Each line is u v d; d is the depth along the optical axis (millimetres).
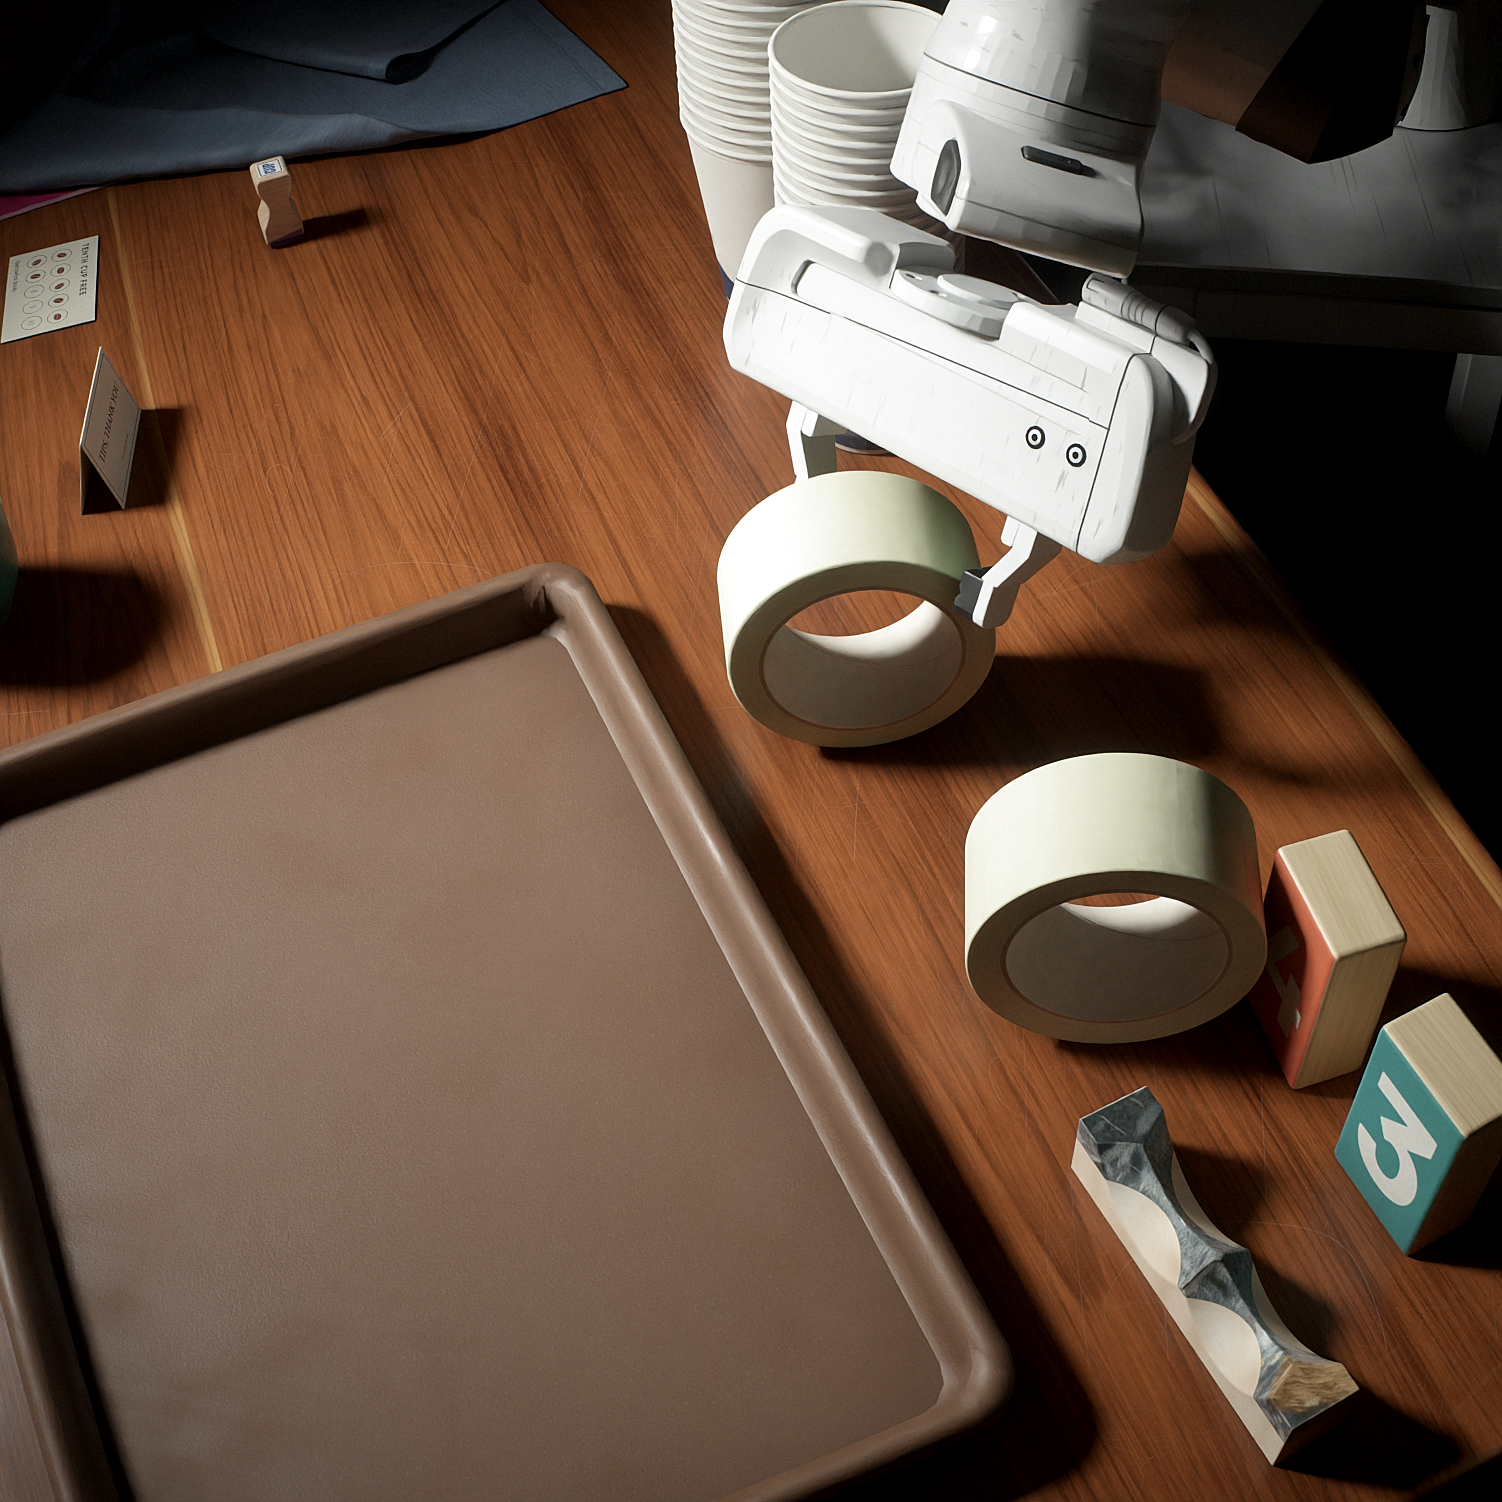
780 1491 602
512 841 800
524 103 1158
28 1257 672
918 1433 613
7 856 803
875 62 852
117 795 822
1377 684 1727
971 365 726
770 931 742
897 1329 659
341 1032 744
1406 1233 659
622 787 815
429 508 932
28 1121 720
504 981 757
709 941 765
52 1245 686
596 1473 629
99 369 950
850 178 812
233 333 1029
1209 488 923
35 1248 682
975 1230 685
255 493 945
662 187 1096
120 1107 724
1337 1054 701
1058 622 869
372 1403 646
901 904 777
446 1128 716
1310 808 798
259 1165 707
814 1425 638
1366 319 1086
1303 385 2384
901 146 705
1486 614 2128
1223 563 890
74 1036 745
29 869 798
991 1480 625
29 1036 745
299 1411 644
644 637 873
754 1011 744
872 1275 673
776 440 952
